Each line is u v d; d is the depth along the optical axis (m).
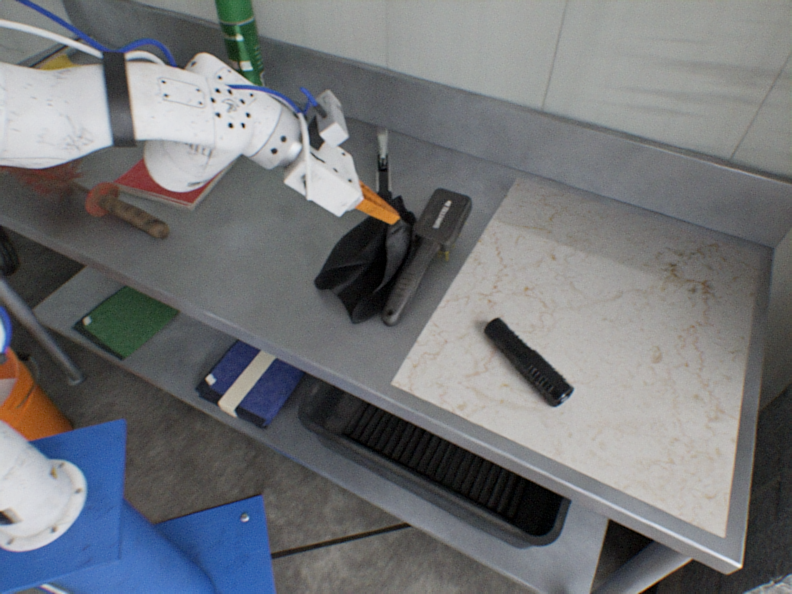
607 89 0.861
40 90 0.448
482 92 0.966
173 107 0.483
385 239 0.812
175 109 0.484
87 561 0.727
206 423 1.631
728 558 0.582
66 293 1.541
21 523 0.708
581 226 0.918
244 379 1.320
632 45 0.800
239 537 1.409
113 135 0.464
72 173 0.924
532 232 0.907
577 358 0.745
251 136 0.550
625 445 0.663
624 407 0.697
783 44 0.713
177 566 1.083
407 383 0.717
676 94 0.817
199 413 1.653
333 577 1.362
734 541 0.593
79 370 1.705
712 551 0.587
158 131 0.478
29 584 0.709
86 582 0.844
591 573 1.081
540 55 0.873
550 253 0.876
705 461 0.651
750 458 0.655
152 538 0.976
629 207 0.952
